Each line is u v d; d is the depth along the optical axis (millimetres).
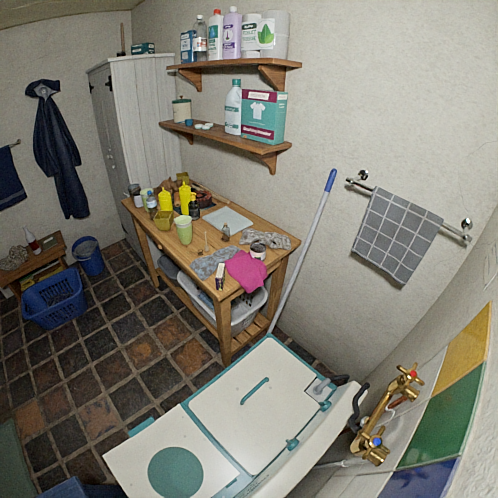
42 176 1643
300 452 506
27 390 1175
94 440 1048
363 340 1195
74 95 1509
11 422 947
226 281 1004
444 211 664
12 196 1448
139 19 1353
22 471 727
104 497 453
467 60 395
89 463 926
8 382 1171
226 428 636
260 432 629
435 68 481
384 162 760
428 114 572
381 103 667
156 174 1690
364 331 1165
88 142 1814
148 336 1682
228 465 541
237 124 1043
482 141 479
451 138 551
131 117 1339
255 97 898
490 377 196
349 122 786
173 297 1988
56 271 1933
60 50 1208
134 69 1175
